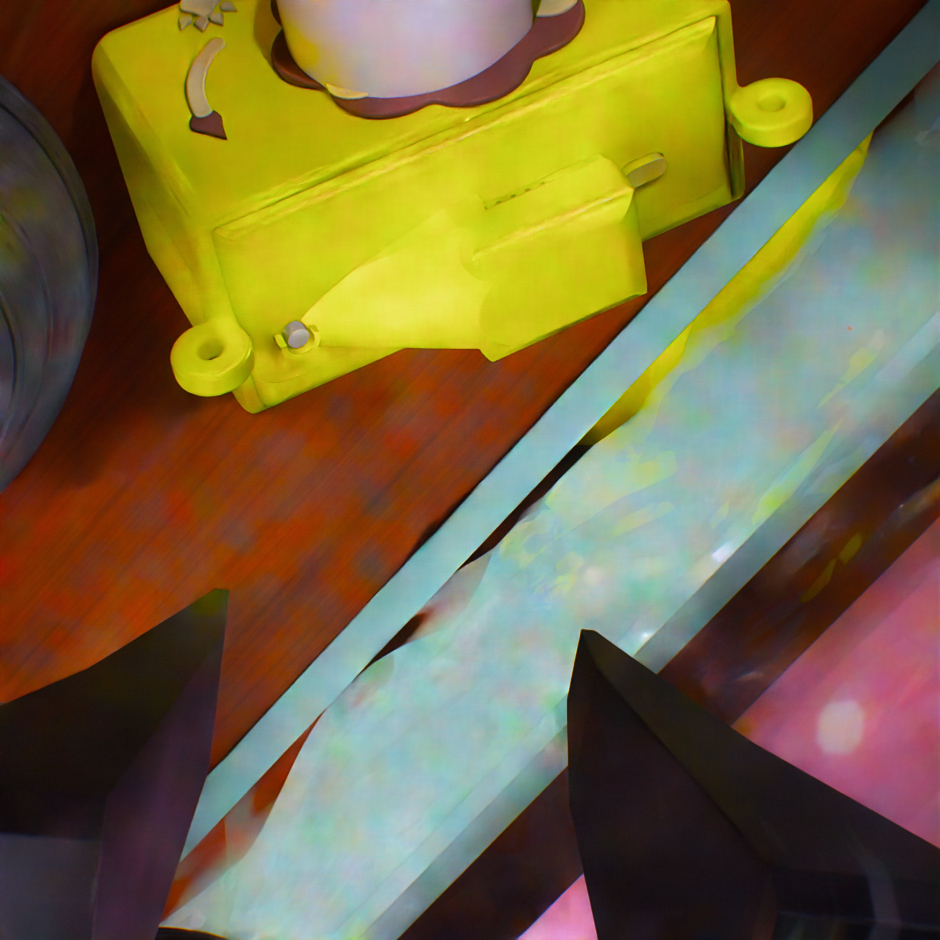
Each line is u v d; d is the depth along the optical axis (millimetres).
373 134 421
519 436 562
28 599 529
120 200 474
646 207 449
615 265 434
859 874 229
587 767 287
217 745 584
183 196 418
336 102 426
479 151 424
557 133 429
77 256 460
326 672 572
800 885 227
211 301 425
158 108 432
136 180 444
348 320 430
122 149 444
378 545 565
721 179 453
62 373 473
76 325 468
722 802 244
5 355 452
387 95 423
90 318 483
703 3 430
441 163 422
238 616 560
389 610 566
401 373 534
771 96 445
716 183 453
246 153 422
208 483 530
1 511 510
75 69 451
